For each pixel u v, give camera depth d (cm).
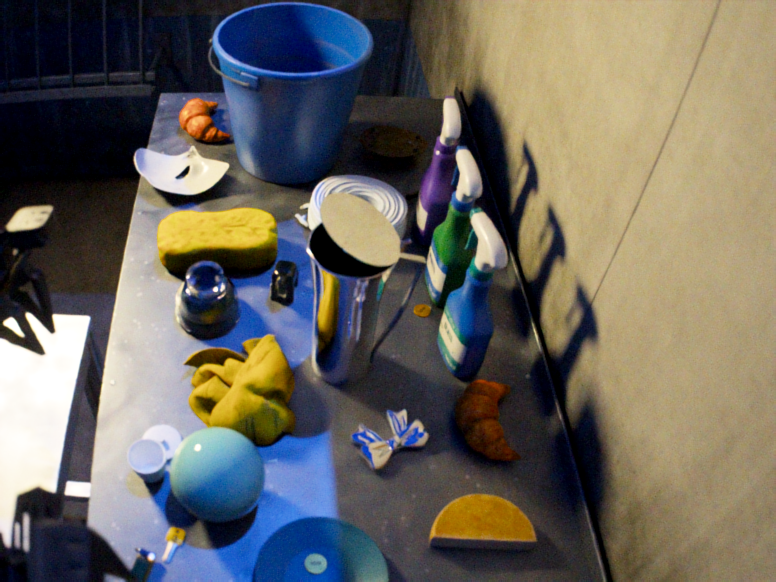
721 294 64.9
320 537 86.6
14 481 87.8
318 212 119.9
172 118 143.0
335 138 129.0
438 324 114.4
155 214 123.0
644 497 78.6
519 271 122.9
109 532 83.1
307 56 136.1
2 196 230.7
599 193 91.8
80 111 226.6
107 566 49.5
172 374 101.1
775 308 56.4
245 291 113.8
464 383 107.2
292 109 117.3
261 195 129.9
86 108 226.2
